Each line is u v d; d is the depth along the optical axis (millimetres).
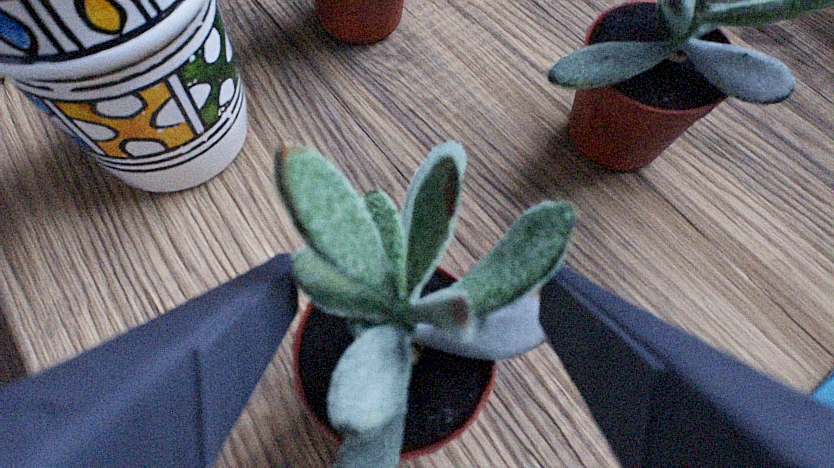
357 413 89
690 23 171
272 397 178
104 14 130
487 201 212
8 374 1048
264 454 170
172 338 63
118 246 203
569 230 103
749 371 59
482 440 172
